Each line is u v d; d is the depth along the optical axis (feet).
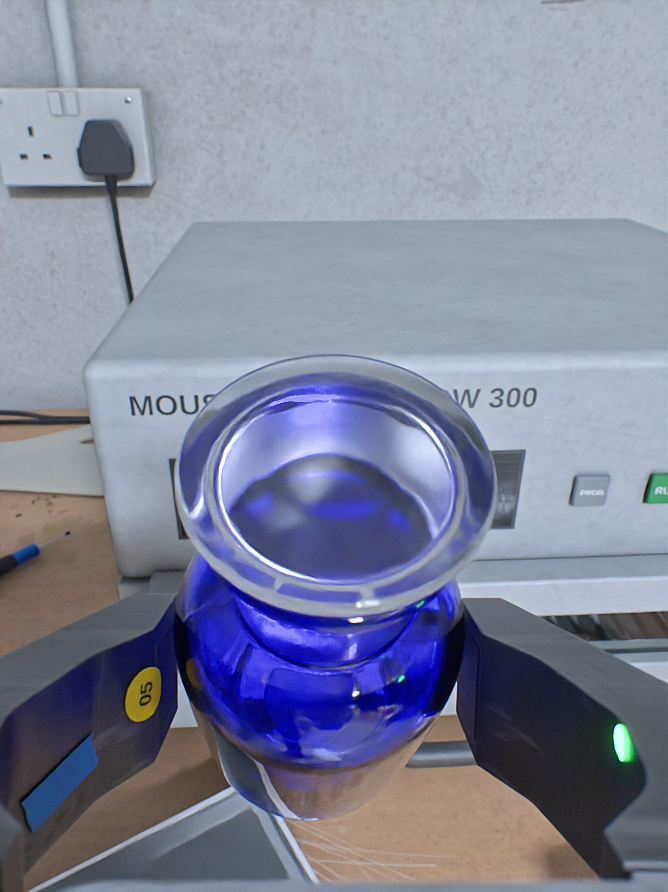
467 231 1.897
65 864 1.103
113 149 2.129
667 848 0.220
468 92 2.290
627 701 0.319
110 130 2.104
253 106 2.272
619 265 1.521
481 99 2.302
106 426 1.006
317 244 1.730
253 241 1.764
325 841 1.138
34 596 1.691
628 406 1.040
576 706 0.335
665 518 1.144
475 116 2.325
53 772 0.330
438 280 1.397
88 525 1.970
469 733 0.431
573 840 0.339
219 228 1.934
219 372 0.979
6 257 2.455
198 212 2.420
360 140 2.340
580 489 1.091
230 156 2.340
